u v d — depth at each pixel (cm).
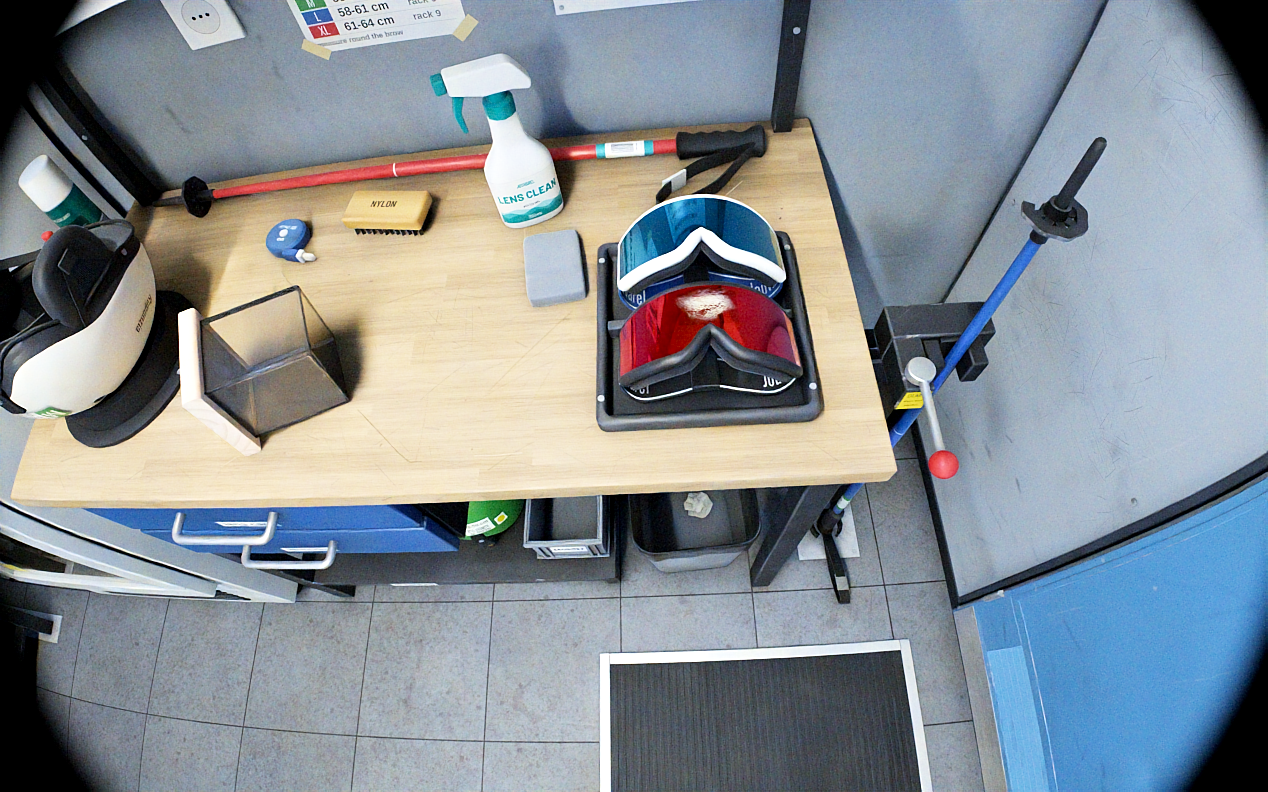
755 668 124.6
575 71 75.4
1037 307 85.9
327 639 134.5
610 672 126.8
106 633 137.8
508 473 59.4
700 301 54.3
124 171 78.9
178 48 67.4
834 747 116.1
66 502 62.9
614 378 62.8
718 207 59.9
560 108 80.4
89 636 137.5
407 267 73.4
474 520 111.1
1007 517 97.6
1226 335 51.5
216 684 130.7
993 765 96.5
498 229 75.1
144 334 63.7
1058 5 65.4
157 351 66.0
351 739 123.7
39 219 73.6
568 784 117.1
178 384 67.6
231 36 66.4
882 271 113.5
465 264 72.8
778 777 114.5
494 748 121.4
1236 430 50.7
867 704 119.3
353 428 63.3
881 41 71.6
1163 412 61.4
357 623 135.8
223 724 126.3
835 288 66.6
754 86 77.9
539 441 60.7
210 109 76.3
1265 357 46.4
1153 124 58.2
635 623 131.4
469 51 72.2
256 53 69.7
